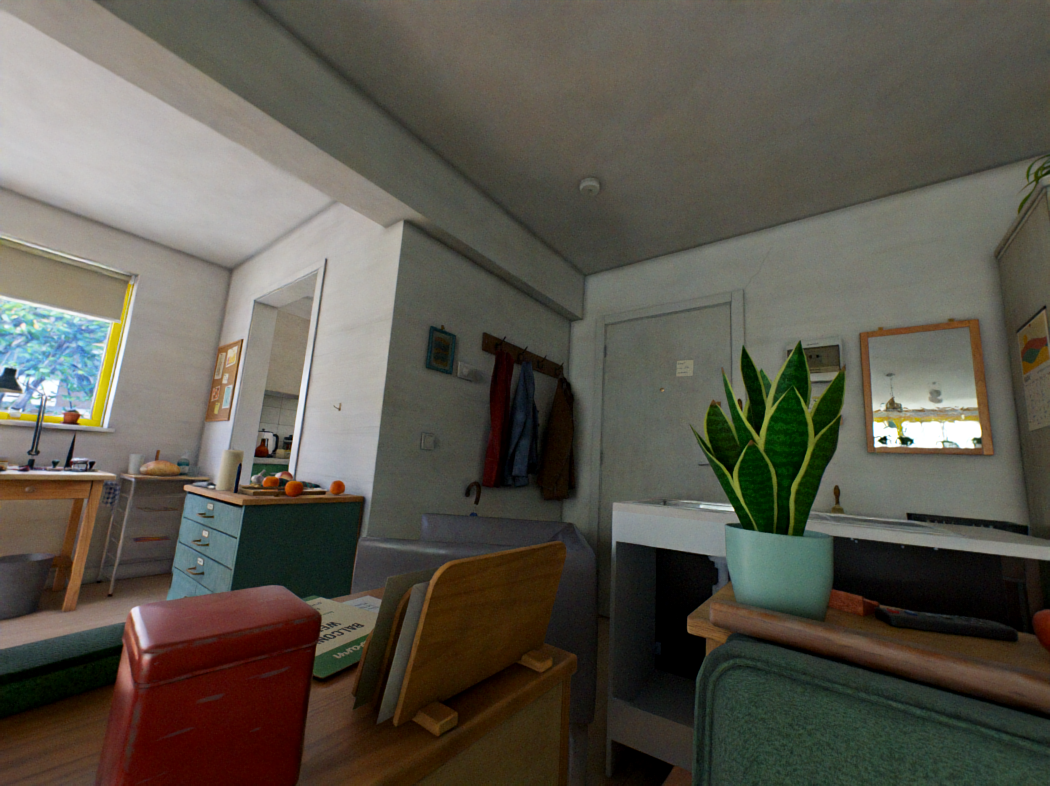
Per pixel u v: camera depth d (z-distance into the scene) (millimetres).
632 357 2916
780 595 618
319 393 2268
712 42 1468
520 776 395
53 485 2300
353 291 2220
